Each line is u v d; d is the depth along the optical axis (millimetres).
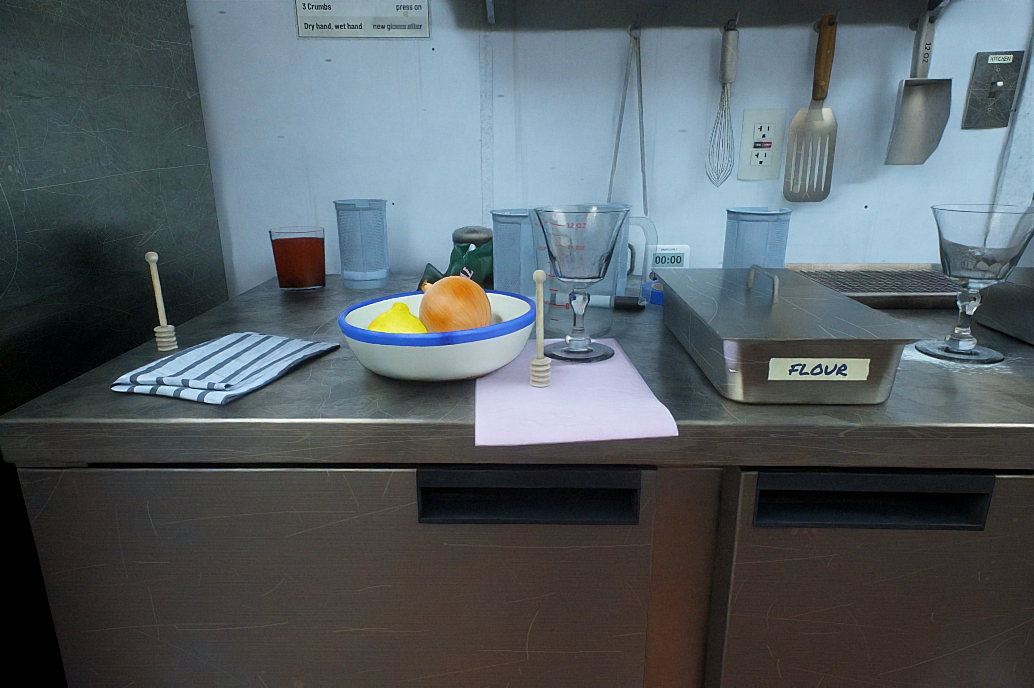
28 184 710
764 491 606
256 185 1154
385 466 575
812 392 571
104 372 667
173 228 990
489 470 569
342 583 606
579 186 1144
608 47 1079
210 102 1115
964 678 623
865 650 616
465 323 649
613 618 612
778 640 615
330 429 553
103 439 559
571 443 553
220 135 1130
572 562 595
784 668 624
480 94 1101
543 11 1065
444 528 587
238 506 584
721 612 626
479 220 1164
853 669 623
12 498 689
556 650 624
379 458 560
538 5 1063
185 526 591
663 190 1144
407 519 585
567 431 524
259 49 1090
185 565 603
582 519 581
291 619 618
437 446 556
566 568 597
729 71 1040
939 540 581
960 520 582
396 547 594
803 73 1086
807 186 1138
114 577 608
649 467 573
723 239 1167
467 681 636
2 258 675
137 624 622
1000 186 1124
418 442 555
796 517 584
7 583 685
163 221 964
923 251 1167
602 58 1084
